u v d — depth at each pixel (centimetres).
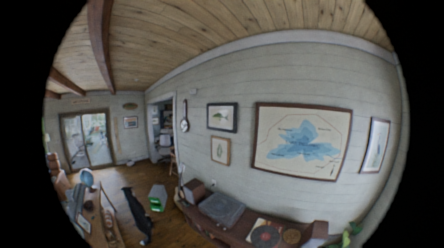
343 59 36.8
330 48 42.0
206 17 55.7
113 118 224.7
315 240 22.4
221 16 55.4
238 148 102.9
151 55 101.3
